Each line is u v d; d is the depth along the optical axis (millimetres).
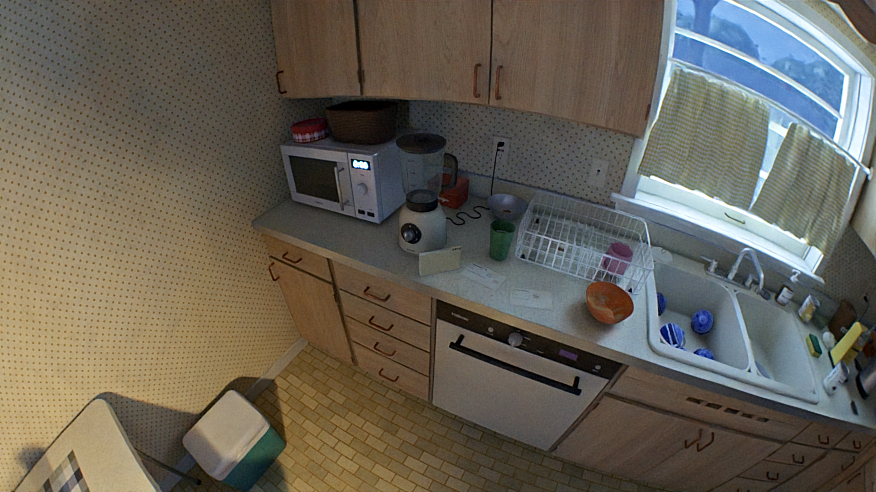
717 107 644
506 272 966
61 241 591
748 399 509
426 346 1171
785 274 702
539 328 802
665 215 940
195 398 1208
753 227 813
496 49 722
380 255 1057
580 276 908
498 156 1230
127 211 789
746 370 547
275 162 1309
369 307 1216
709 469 726
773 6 310
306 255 1243
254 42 981
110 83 587
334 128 1129
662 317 981
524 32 657
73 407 655
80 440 585
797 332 576
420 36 796
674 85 698
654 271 971
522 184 1237
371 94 996
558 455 1161
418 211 973
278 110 1221
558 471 1200
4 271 410
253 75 1045
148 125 762
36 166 457
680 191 965
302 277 1349
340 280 1214
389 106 1058
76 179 595
